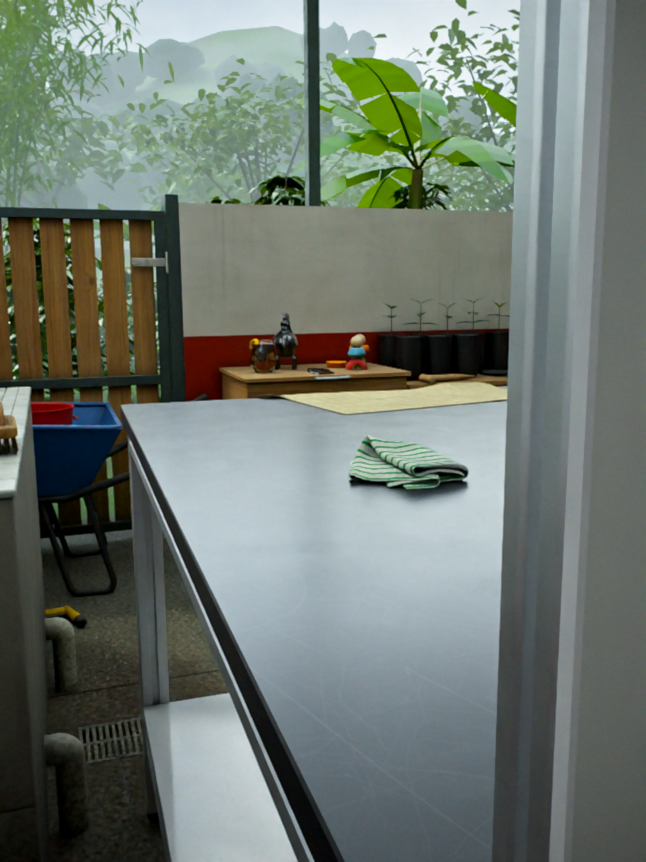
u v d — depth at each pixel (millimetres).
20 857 1101
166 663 1424
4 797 1081
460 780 314
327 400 1408
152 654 1425
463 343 3175
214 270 3054
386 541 616
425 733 348
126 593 2593
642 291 125
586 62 121
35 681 1307
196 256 3024
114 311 3000
